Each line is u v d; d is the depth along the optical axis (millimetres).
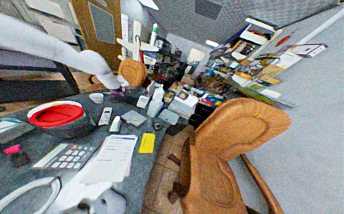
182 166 677
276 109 508
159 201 683
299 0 844
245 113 528
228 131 647
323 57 694
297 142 571
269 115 519
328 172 430
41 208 218
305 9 903
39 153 301
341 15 734
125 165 344
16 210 209
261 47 1380
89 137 393
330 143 468
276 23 1226
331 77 597
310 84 674
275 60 845
